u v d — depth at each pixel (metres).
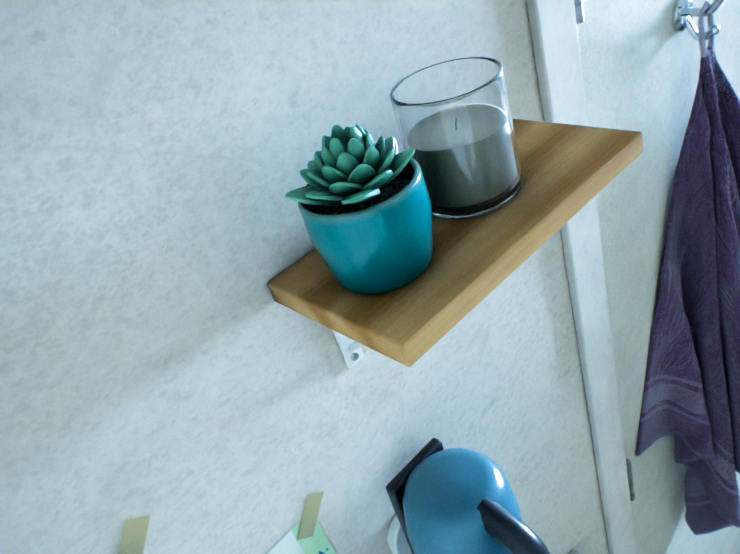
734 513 1.138
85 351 0.406
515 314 0.718
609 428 0.926
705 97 0.832
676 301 0.956
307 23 0.456
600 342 0.843
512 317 0.715
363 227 0.392
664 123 0.850
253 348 0.492
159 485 0.466
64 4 0.353
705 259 0.919
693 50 0.855
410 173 0.436
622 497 1.021
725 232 0.897
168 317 0.439
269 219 0.474
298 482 0.558
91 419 0.420
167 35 0.393
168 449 0.464
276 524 0.552
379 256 0.404
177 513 0.482
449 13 0.543
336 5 0.468
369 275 0.416
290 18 0.446
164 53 0.395
